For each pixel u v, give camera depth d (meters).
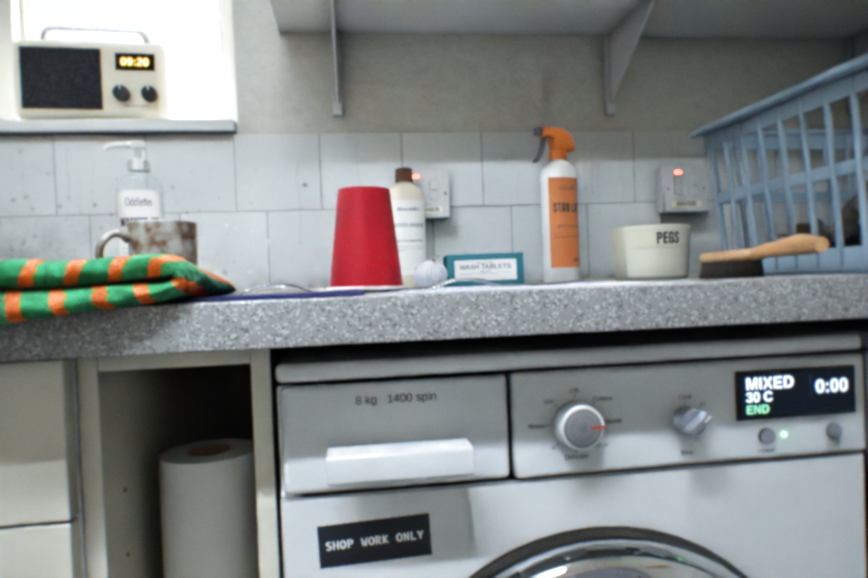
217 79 1.260
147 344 0.504
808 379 0.630
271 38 1.117
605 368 0.607
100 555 0.558
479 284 1.041
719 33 1.203
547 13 1.082
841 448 0.638
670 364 0.616
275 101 1.120
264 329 0.516
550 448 0.598
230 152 1.103
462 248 1.160
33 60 1.078
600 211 1.194
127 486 0.616
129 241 0.736
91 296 0.481
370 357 0.595
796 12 1.118
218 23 1.255
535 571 0.568
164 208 1.089
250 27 1.112
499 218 1.168
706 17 1.125
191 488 0.631
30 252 1.062
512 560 0.607
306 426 0.567
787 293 0.578
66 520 0.536
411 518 0.584
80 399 0.554
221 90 1.257
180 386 0.814
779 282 0.577
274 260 1.115
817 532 0.640
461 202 1.158
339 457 0.539
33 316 0.470
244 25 1.111
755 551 0.631
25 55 1.075
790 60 1.251
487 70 1.170
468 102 1.166
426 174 1.112
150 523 0.678
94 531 0.557
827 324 0.754
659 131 1.208
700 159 1.220
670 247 0.947
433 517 0.587
